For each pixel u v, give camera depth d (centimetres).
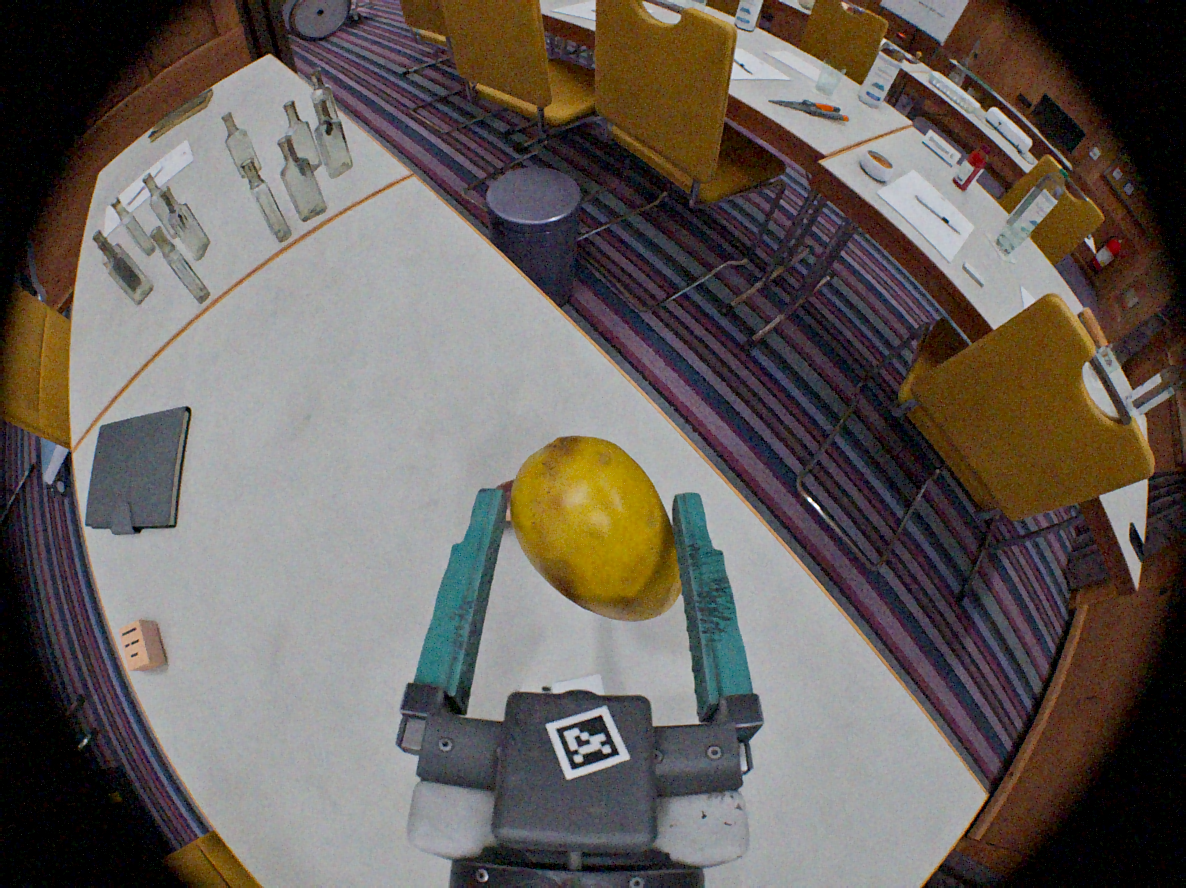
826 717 39.0
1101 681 75.1
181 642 33.6
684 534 17.6
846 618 43.2
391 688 36.6
